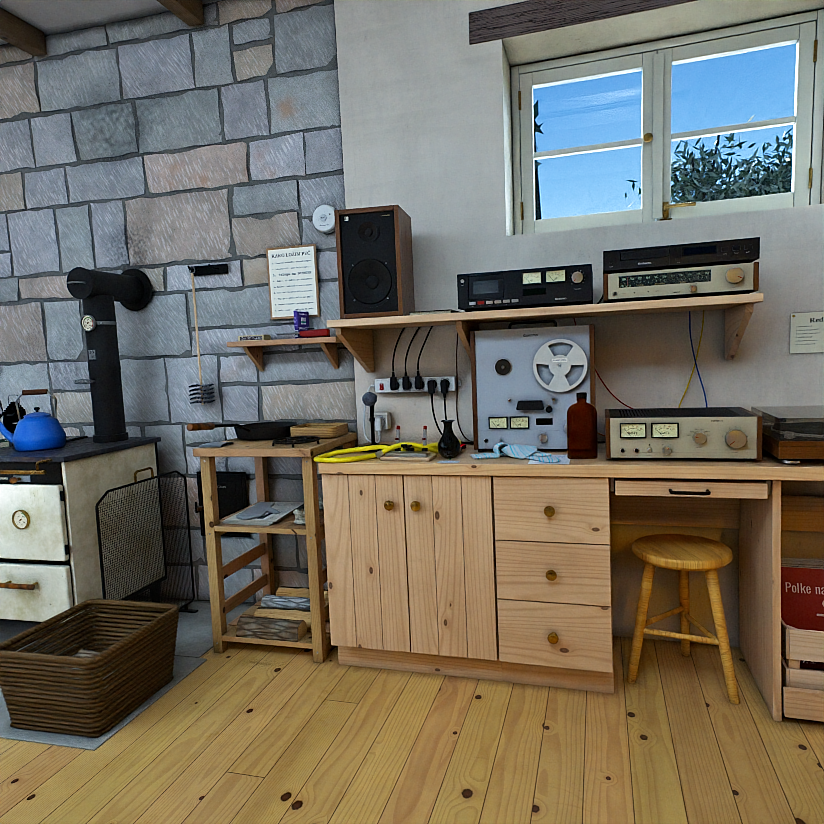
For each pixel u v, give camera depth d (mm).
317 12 2540
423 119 2459
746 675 2147
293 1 2561
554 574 1973
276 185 2677
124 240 2908
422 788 1655
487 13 2351
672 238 2260
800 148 2329
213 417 2875
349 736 1889
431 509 2096
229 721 1998
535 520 2003
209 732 1946
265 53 2624
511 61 2533
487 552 2058
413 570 2136
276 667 2325
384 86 2488
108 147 2866
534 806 1576
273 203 2681
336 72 2553
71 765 1829
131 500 2552
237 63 2662
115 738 1944
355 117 2532
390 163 2512
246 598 2644
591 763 1727
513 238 2411
